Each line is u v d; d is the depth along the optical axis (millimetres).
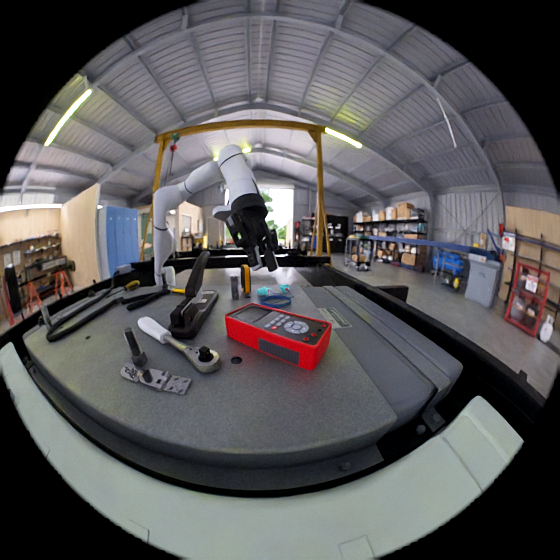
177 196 485
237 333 301
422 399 151
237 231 279
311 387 201
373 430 124
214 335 322
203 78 1409
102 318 310
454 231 3368
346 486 68
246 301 515
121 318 334
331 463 131
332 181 7225
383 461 113
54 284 1541
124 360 197
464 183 2378
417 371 204
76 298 433
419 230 4495
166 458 109
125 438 104
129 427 93
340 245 9245
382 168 4469
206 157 5213
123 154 2510
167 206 467
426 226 4627
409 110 1532
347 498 52
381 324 375
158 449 108
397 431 157
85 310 326
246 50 923
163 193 432
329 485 98
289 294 586
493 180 1243
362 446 139
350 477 104
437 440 74
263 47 898
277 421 149
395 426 160
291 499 61
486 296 1447
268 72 1656
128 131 1837
